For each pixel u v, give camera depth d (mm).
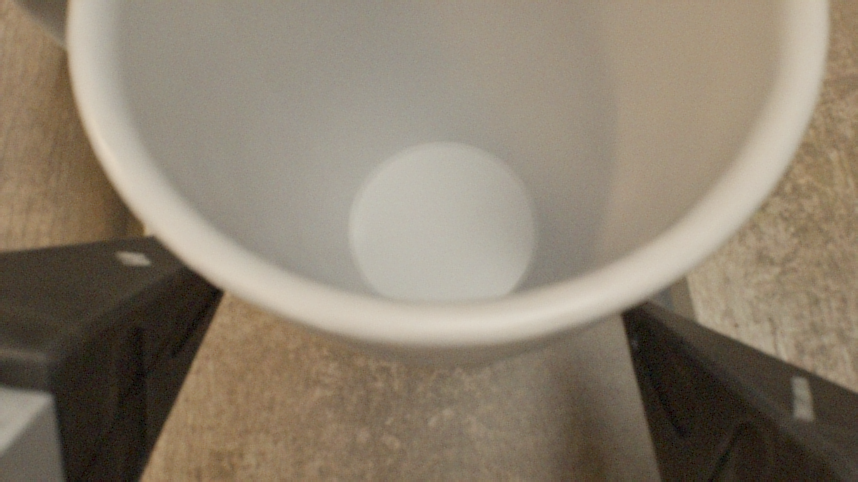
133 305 63
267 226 103
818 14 58
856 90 169
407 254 151
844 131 165
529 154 147
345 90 131
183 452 144
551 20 112
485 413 145
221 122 92
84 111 58
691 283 153
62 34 101
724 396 75
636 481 139
